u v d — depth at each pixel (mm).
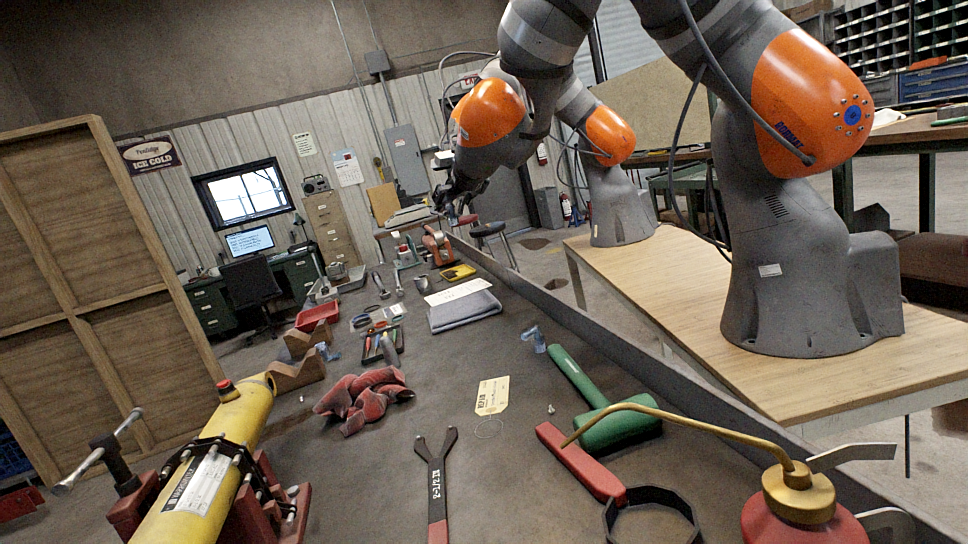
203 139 5315
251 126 5408
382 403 859
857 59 5840
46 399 2709
